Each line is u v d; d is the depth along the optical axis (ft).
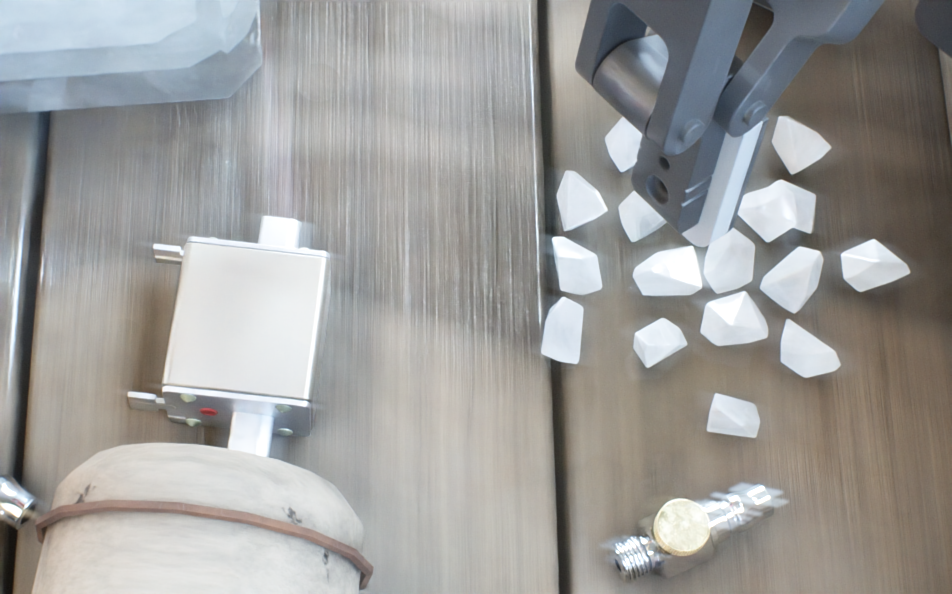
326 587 1.544
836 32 1.046
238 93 1.976
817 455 1.870
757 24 2.063
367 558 1.791
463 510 1.818
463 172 1.961
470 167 1.964
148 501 1.496
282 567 1.510
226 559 1.489
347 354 1.871
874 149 2.013
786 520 1.841
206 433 1.826
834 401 1.895
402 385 1.863
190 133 1.953
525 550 1.807
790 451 1.870
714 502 1.785
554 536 1.819
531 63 2.020
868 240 1.970
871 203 1.987
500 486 1.830
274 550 1.510
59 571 1.524
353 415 1.846
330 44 2.008
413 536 1.803
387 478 1.824
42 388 1.831
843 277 1.950
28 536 1.772
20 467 1.857
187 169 1.936
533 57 2.024
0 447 1.804
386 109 1.983
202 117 1.961
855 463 1.870
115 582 1.481
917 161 2.012
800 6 1.047
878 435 1.884
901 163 2.009
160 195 1.922
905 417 1.894
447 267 1.917
